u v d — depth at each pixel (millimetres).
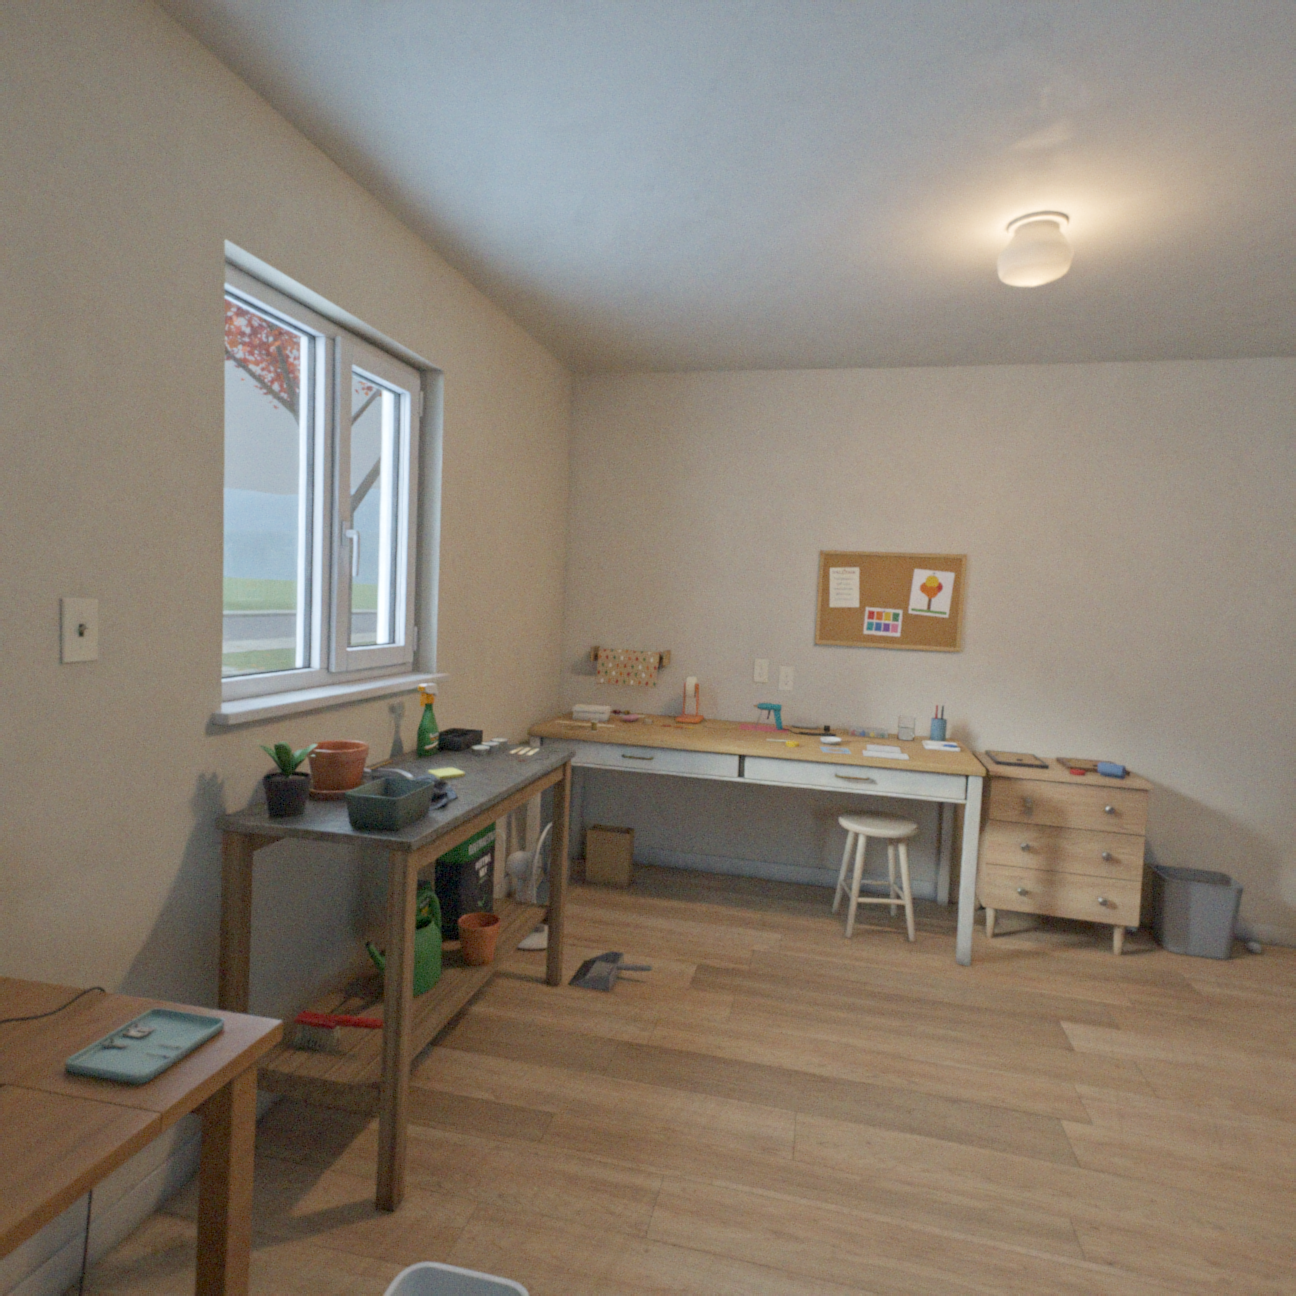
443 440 2791
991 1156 2050
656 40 1618
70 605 1480
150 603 1652
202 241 1734
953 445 3671
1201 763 3521
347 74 1778
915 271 2649
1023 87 1718
